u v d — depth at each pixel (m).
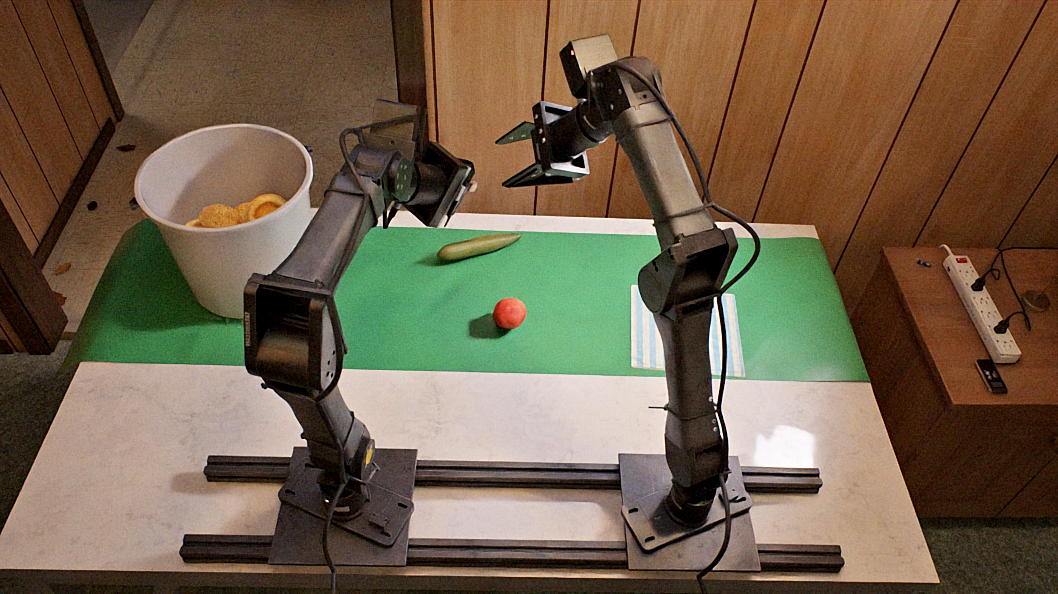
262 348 0.854
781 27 1.647
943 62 1.718
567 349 1.436
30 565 1.127
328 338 0.848
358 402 1.338
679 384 1.049
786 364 1.438
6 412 2.186
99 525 1.172
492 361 1.409
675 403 1.072
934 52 1.703
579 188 1.941
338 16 3.669
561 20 1.621
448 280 1.534
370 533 1.136
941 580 1.999
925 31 1.664
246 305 0.831
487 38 1.645
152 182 1.355
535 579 1.160
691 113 1.794
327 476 1.118
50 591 1.204
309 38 3.531
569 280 1.550
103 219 2.707
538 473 1.232
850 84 1.751
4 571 1.130
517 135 1.177
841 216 2.034
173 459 1.250
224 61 3.377
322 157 2.985
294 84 3.291
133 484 1.218
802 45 1.679
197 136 1.407
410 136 1.029
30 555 1.137
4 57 2.343
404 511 1.161
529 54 1.675
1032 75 1.748
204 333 1.418
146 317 1.435
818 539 1.215
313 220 0.901
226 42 3.476
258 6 3.693
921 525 2.098
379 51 3.489
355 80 3.332
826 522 1.235
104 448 1.257
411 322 1.459
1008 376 1.720
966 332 1.799
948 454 1.822
